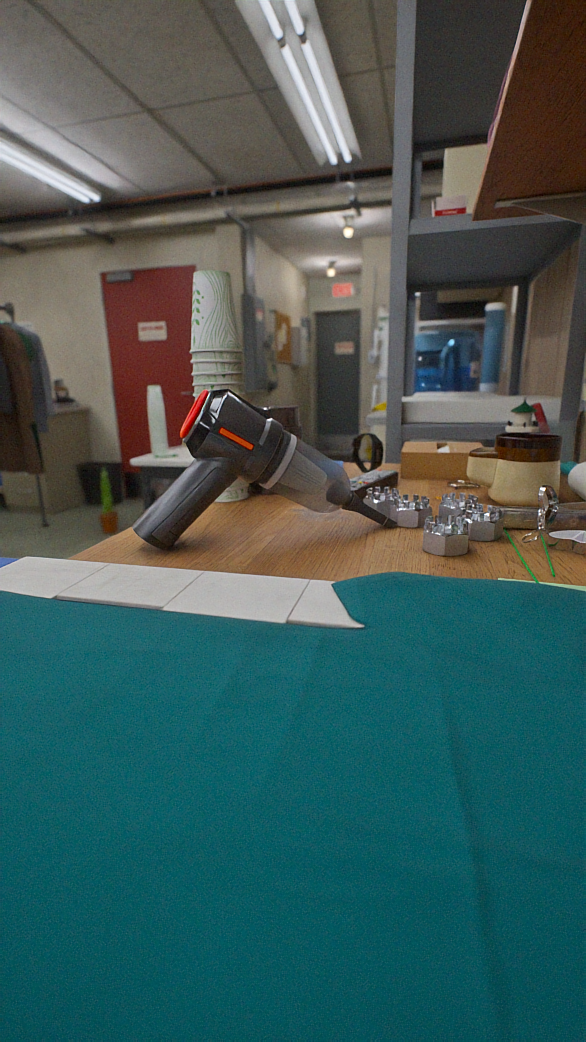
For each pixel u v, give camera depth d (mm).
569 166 696
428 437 1148
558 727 214
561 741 206
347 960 130
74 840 166
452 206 1109
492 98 1389
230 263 4320
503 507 637
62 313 4552
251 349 4706
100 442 4801
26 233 4165
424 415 1181
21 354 3333
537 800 178
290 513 708
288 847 162
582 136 609
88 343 4563
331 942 134
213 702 236
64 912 143
